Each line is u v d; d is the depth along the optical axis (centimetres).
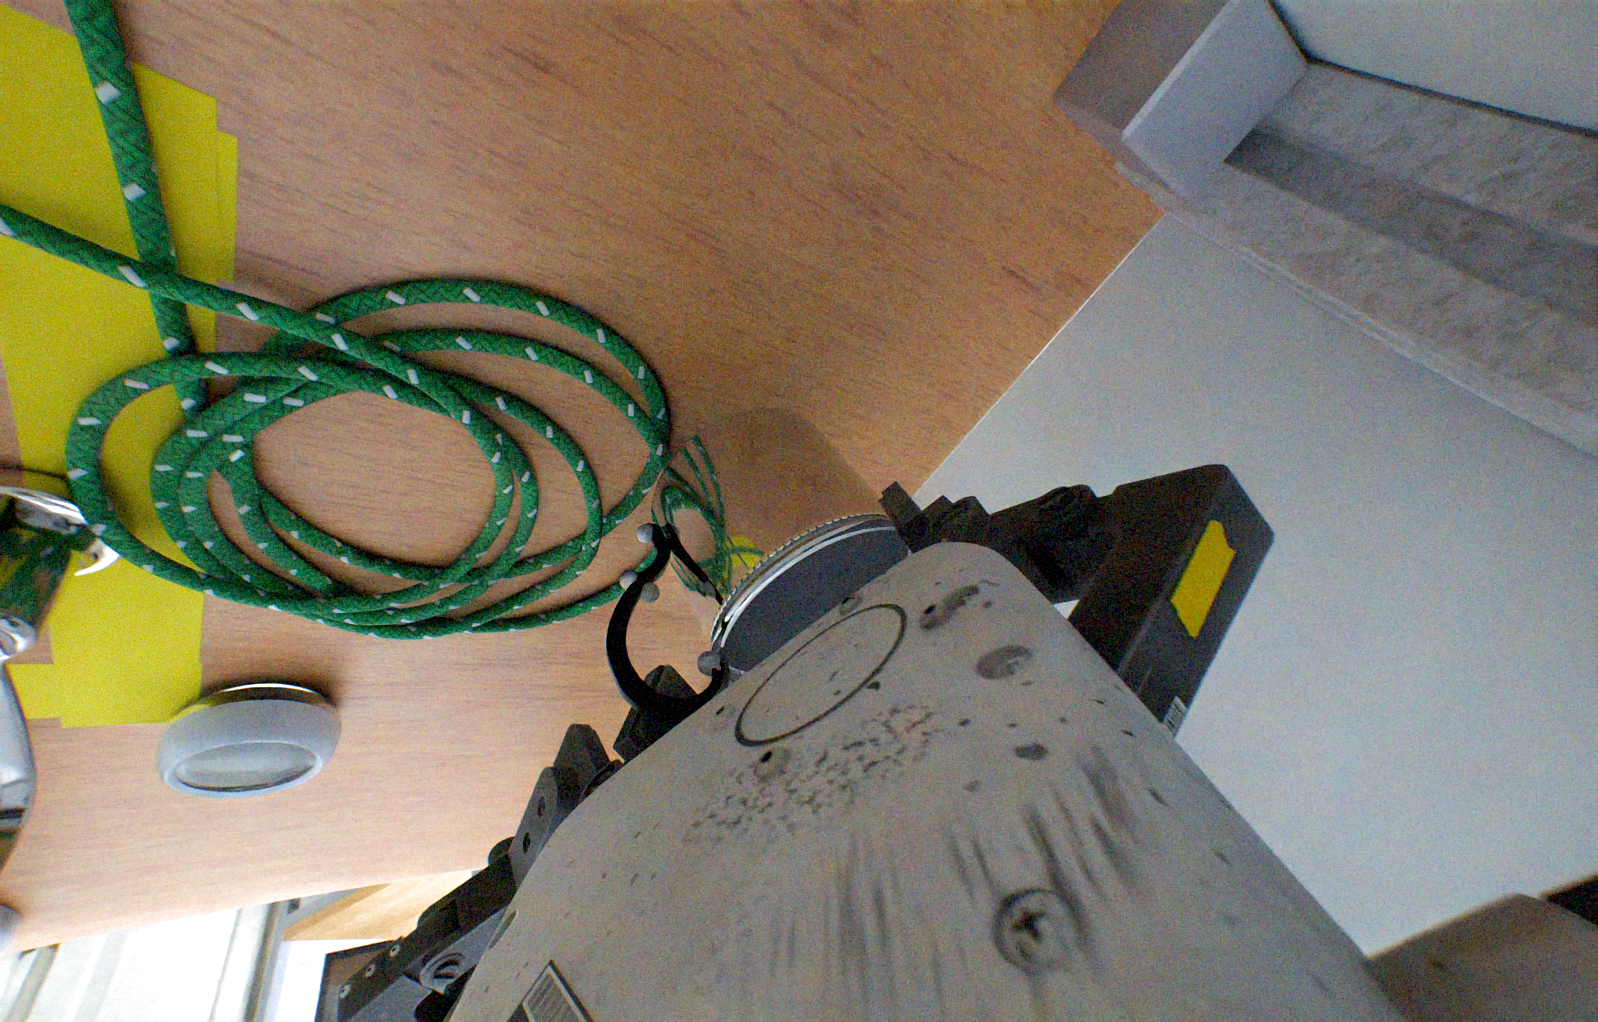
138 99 14.3
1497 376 14.3
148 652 25.9
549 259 19.2
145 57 14.2
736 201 19.6
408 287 18.2
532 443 23.9
